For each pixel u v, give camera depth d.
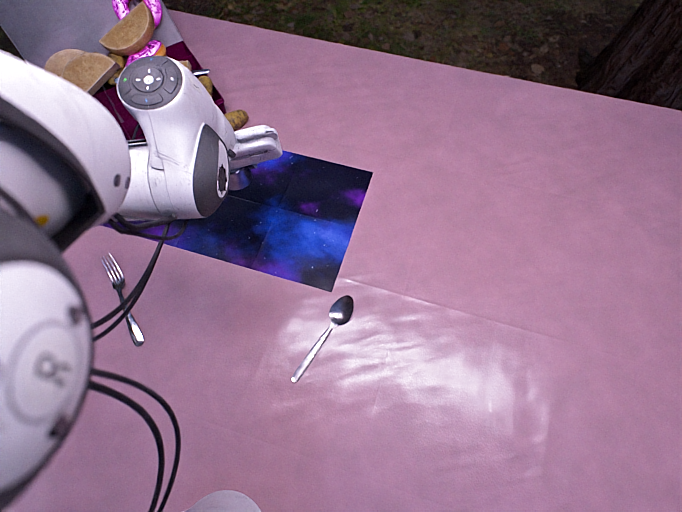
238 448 0.665
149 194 0.451
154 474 0.652
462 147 0.912
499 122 0.940
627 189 0.857
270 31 1.087
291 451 0.662
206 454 0.663
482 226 0.828
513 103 0.963
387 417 0.680
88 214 0.236
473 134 0.927
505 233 0.820
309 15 2.489
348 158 0.906
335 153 0.913
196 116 0.455
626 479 0.636
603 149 0.902
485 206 0.847
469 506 0.625
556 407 0.681
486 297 0.764
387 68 1.021
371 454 0.658
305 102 0.979
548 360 0.714
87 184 0.212
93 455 0.666
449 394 0.693
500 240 0.813
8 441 0.112
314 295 0.773
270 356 0.727
